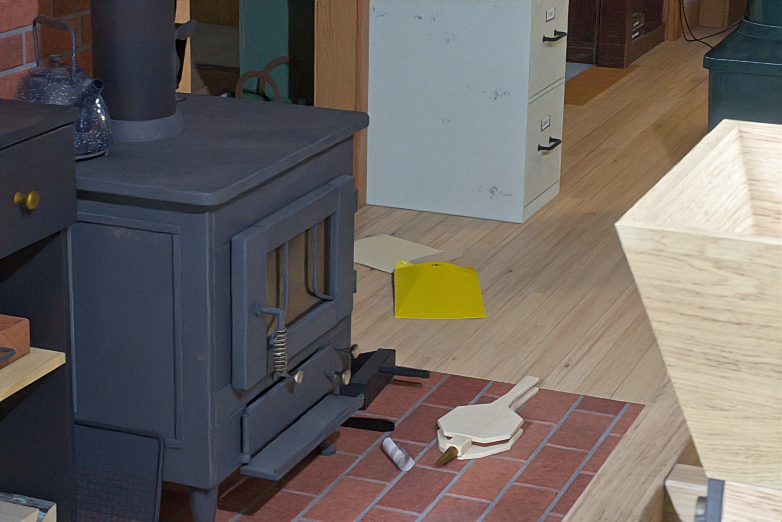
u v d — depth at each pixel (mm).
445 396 4004
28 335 2974
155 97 3264
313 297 3388
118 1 3198
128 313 3084
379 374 3996
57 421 3038
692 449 1587
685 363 1195
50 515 3069
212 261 3010
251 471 3210
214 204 2943
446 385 4069
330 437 3768
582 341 4368
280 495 3489
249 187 3042
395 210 5488
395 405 3947
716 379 1192
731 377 1187
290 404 3356
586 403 3981
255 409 3211
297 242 3285
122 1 3197
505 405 3864
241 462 3207
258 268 3103
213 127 3377
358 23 5291
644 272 1170
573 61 7758
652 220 1188
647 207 1199
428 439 3768
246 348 3103
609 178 5877
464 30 5246
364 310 4557
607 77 7448
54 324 2986
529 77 5220
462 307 4549
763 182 1436
